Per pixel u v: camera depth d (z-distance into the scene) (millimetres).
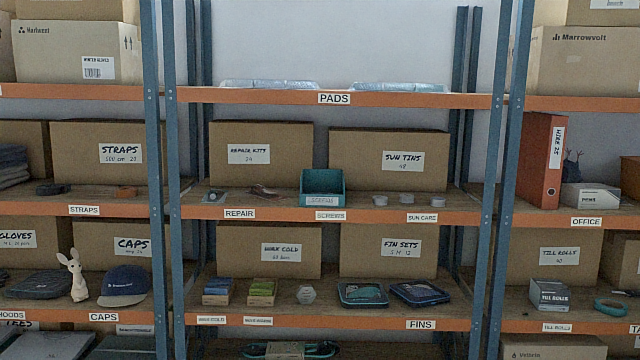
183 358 1675
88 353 1926
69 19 1531
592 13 1501
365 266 1966
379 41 1958
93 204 1566
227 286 1718
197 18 1942
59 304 1680
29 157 1901
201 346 2175
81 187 1790
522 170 1798
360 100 1498
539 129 1658
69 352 1818
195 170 2049
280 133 1830
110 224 1938
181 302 1634
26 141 1889
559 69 1534
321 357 2029
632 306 1774
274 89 1493
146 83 1490
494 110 1504
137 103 2009
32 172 1913
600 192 1642
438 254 2136
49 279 1824
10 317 1645
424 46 1961
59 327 2015
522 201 1740
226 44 1962
